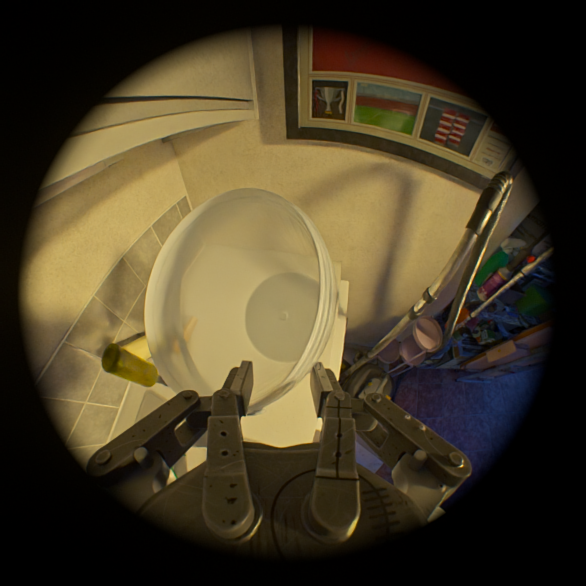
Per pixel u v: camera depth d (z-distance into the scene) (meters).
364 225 0.579
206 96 0.163
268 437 0.379
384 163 0.381
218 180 0.553
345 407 0.070
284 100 0.297
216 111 0.200
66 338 0.228
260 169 0.499
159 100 0.113
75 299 0.256
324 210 0.579
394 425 0.053
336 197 0.526
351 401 0.080
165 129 0.136
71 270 0.237
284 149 0.428
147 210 0.447
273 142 0.413
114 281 0.376
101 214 0.286
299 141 0.398
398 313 0.919
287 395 0.453
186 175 0.540
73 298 0.250
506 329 0.737
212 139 0.416
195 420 0.067
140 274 0.482
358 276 0.787
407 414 0.057
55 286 0.203
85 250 0.266
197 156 0.471
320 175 0.477
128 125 0.093
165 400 0.419
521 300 0.468
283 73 0.234
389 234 0.572
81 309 0.273
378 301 0.885
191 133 0.394
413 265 0.639
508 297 0.482
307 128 0.336
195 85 0.134
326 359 0.511
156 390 0.437
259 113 0.337
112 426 0.326
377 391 0.823
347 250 0.691
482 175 0.248
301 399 0.444
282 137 0.395
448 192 0.357
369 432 0.069
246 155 0.461
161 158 0.411
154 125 0.120
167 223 0.555
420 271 0.648
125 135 0.096
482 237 0.296
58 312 0.213
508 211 0.287
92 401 0.278
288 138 0.371
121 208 0.344
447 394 1.044
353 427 0.052
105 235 0.318
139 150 0.318
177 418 0.055
